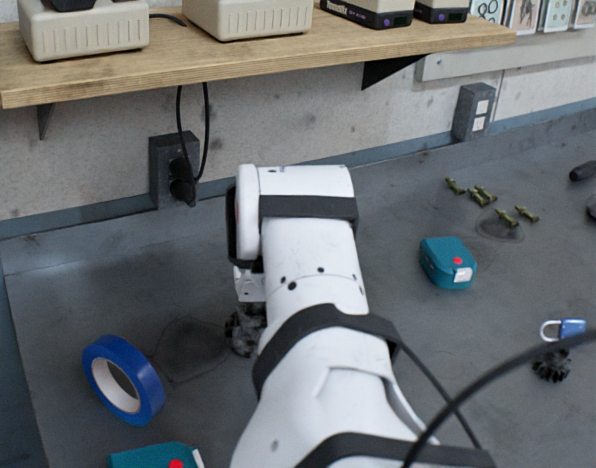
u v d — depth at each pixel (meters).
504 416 0.676
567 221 1.090
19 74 0.614
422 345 0.810
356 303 0.403
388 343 0.406
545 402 0.687
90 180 0.959
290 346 0.374
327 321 0.371
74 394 0.733
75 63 0.647
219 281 0.951
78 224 0.973
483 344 0.802
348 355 0.359
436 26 0.825
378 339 0.383
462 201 1.172
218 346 0.819
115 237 1.006
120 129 0.944
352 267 0.430
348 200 0.470
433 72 1.128
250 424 0.357
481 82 1.227
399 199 1.182
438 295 0.910
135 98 0.933
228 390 0.745
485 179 1.254
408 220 1.111
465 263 0.921
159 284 0.943
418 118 1.198
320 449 0.279
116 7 0.645
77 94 0.601
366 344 0.373
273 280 0.436
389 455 0.274
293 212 0.462
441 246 0.967
